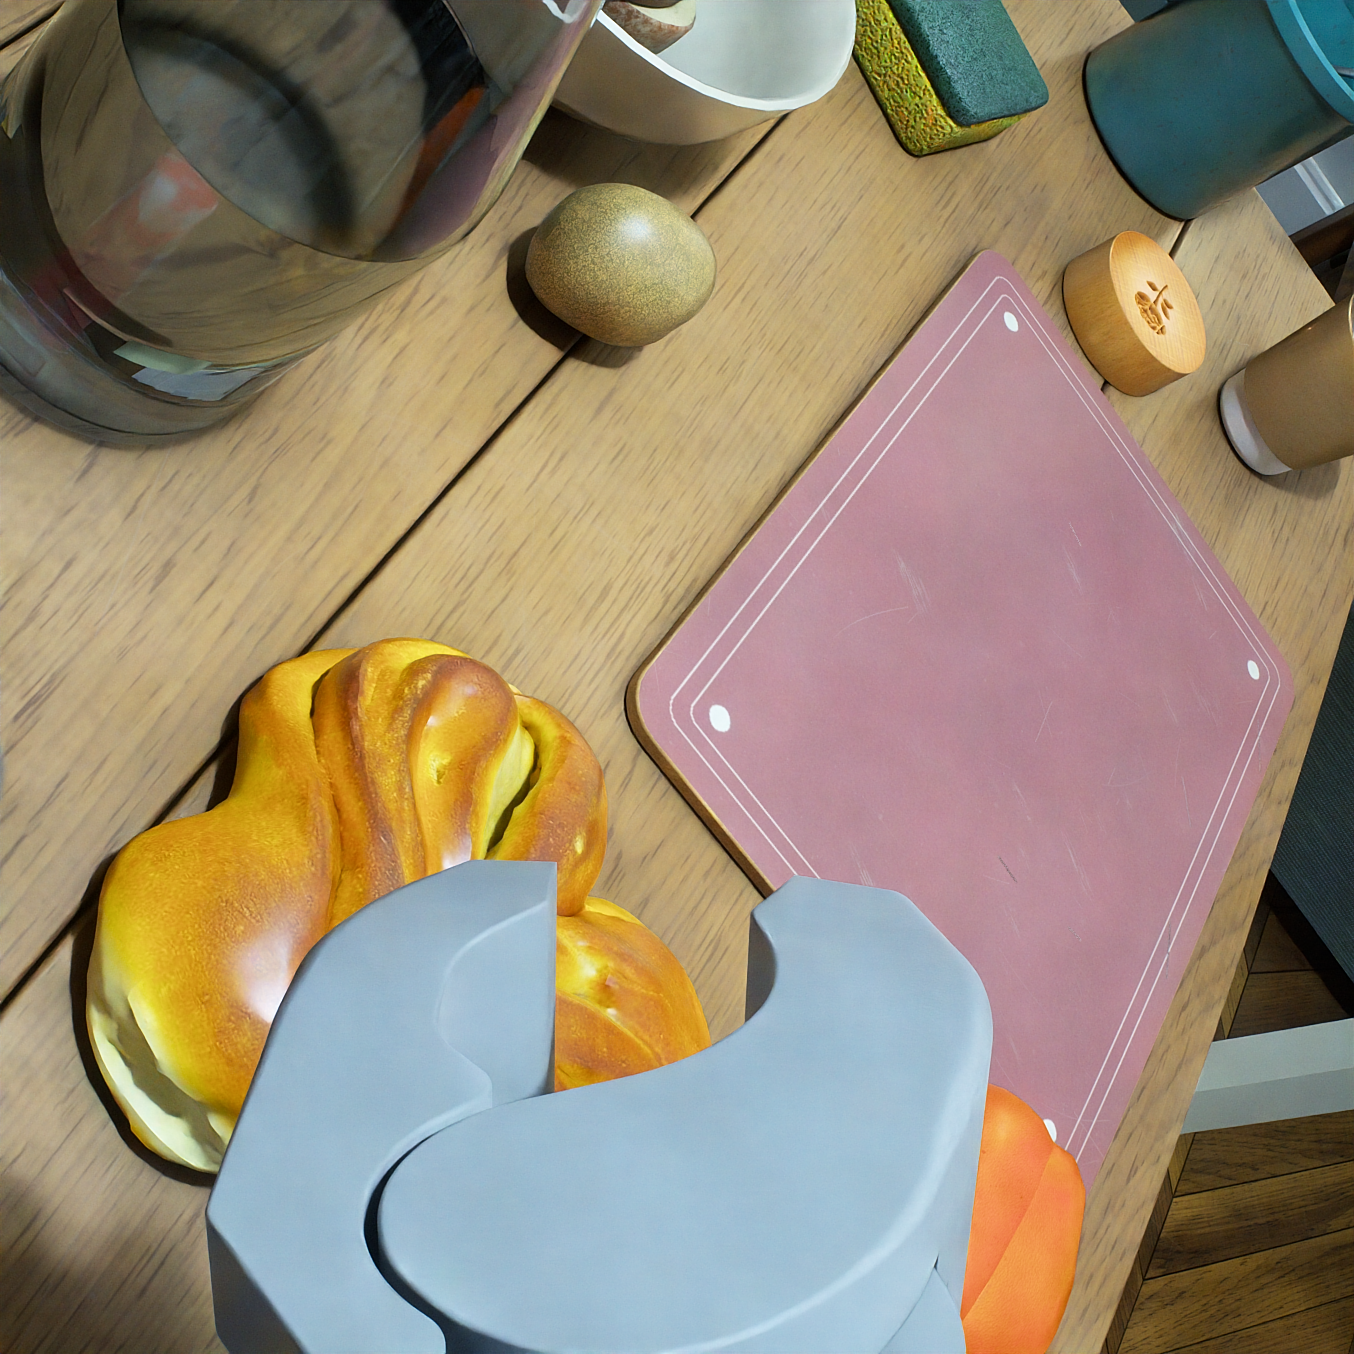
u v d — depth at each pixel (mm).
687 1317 167
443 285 558
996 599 674
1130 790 693
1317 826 1998
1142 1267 1827
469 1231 178
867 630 624
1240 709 758
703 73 633
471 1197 183
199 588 475
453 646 522
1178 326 781
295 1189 182
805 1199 184
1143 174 835
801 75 611
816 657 605
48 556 450
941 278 723
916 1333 186
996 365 719
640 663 564
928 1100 201
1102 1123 628
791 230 672
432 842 445
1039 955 632
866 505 643
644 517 583
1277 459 819
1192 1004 689
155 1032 404
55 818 432
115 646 455
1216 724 743
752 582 596
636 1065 454
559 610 550
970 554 672
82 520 459
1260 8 776
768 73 626
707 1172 188
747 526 611
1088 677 696
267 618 486
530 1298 169
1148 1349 1798
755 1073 205
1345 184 2525
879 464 654
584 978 455
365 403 527
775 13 636
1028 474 710
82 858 433
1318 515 864
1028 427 720
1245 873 736
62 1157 409
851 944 241
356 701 452
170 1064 404
